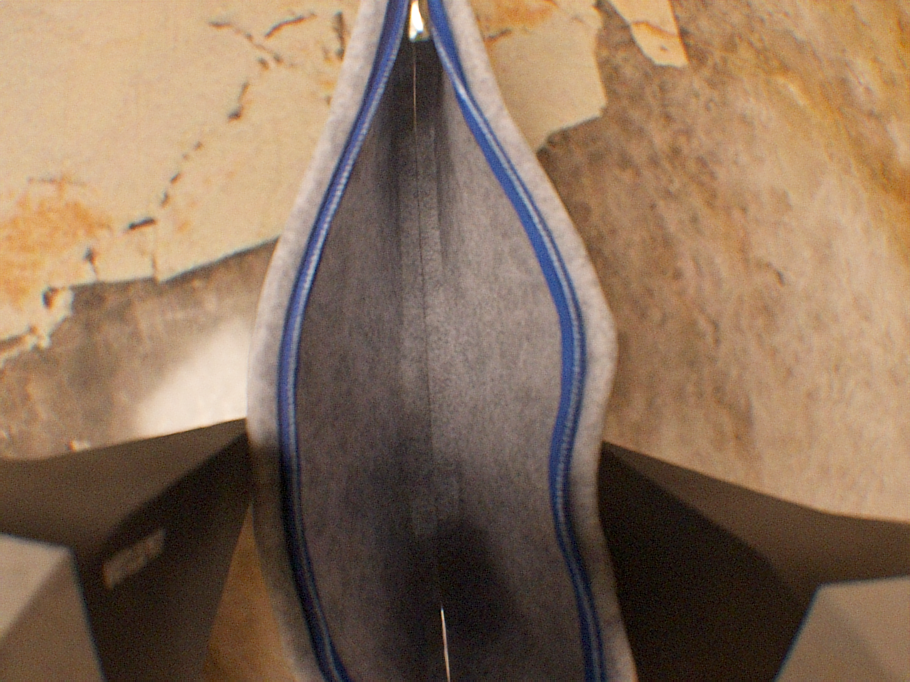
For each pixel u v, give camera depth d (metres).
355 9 0.171
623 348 0.163
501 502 0.123
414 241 0.159
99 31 0.165
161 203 0.160
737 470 0.161
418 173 0.159
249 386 0.084
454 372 0.148
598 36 0.174
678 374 0.163
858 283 0.170
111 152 0.161
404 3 0.090
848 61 0.180
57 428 0.151
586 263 0.087
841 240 0.171
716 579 0.056
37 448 0.150
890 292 0.170
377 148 0.118
